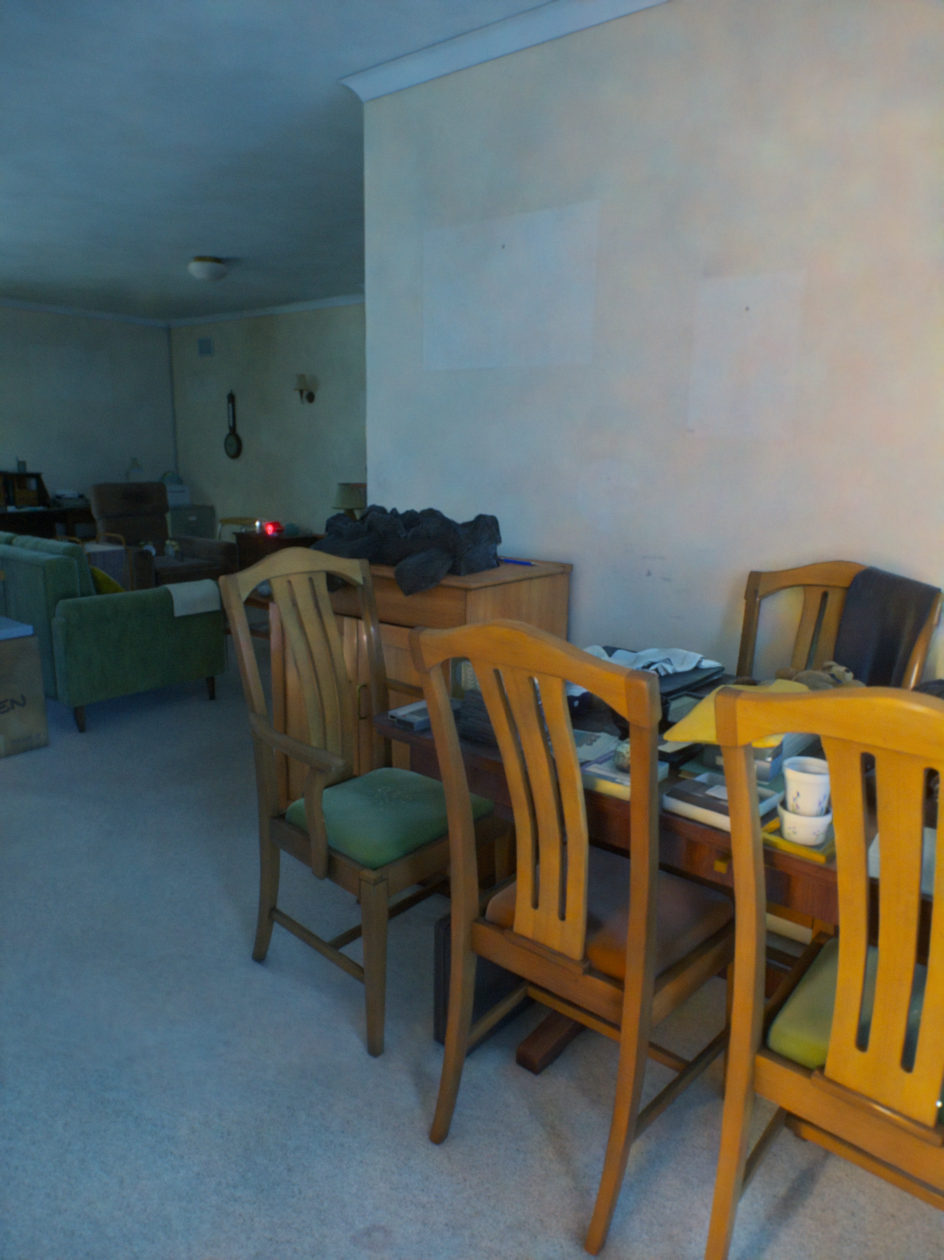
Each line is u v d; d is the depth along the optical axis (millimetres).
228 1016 1991
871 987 1367
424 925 2387
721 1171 1298
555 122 2421
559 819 1432
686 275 2254
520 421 2654
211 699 4455
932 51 1838
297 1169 1571
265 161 3649
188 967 2175
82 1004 2023
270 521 7967
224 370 8046
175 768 3509
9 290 6863
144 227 4797
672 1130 1677
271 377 7643
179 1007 2019
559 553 2640
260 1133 1653
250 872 2666
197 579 6115
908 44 1863
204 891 2547
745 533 2264
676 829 1324
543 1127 1680
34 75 2820
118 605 3929
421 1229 1454
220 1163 1581
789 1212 1498
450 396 2811
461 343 2749
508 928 1553
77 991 2071
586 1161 1601
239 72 2777
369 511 2701
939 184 1869
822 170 2010
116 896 2509
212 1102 1728
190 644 4264
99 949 2245
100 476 8157
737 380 2214
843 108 1962
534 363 2590
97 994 2061
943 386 1925
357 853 1845
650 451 2397
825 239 2030
